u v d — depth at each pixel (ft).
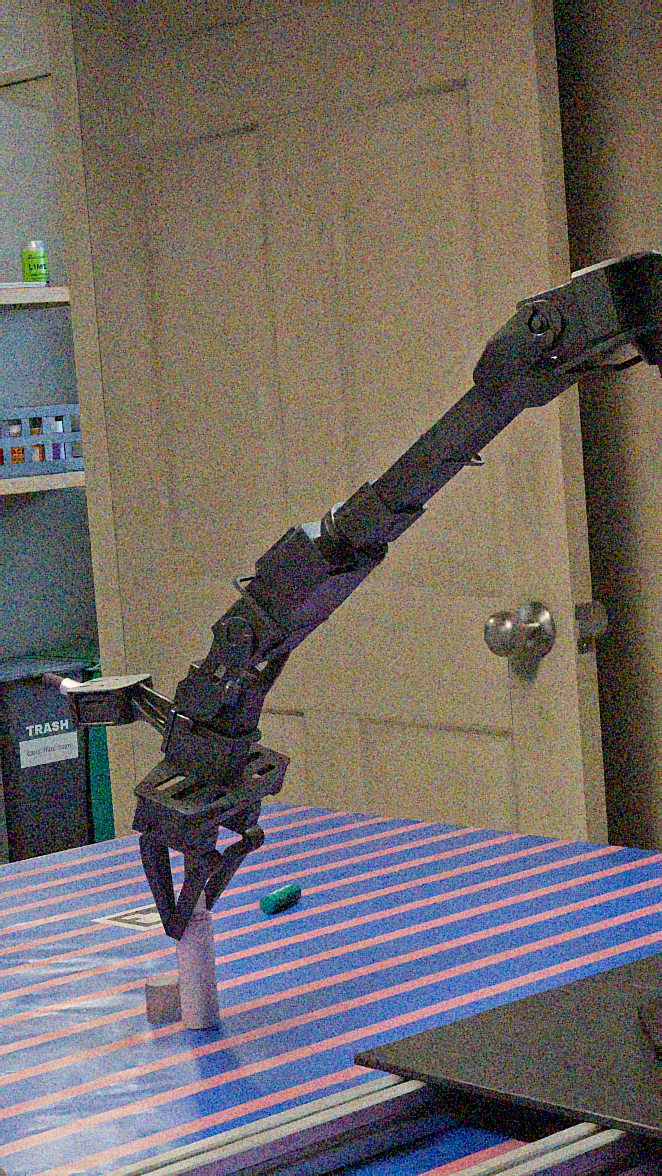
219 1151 3.999
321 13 9.550
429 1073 4.287
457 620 9.337
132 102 10.594
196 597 10.646
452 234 9.125
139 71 10.528
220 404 10.363
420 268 9.283
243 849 5.149
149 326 10.710
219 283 10.272
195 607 10.660
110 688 5.059
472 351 9.130
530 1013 4.626
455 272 9.136
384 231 9.419
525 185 8.783
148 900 6.473
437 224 9.181
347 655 9.880
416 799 9.659
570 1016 4.583
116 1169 4.254
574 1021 4.547
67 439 19.344
